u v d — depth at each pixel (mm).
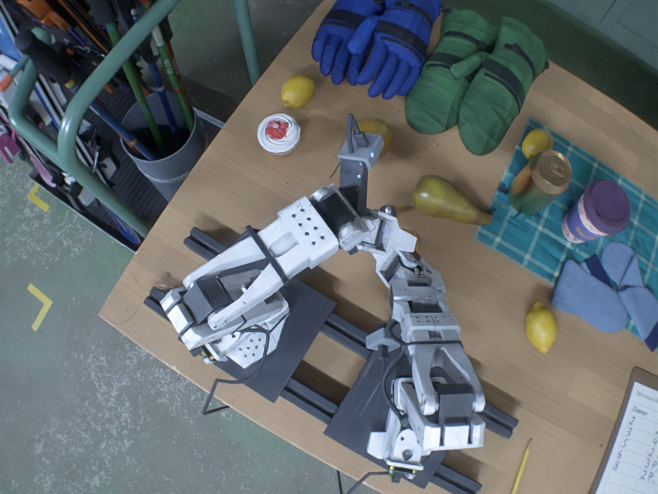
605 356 658
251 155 743
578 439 624
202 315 400
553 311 678
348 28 756
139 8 613
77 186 945
